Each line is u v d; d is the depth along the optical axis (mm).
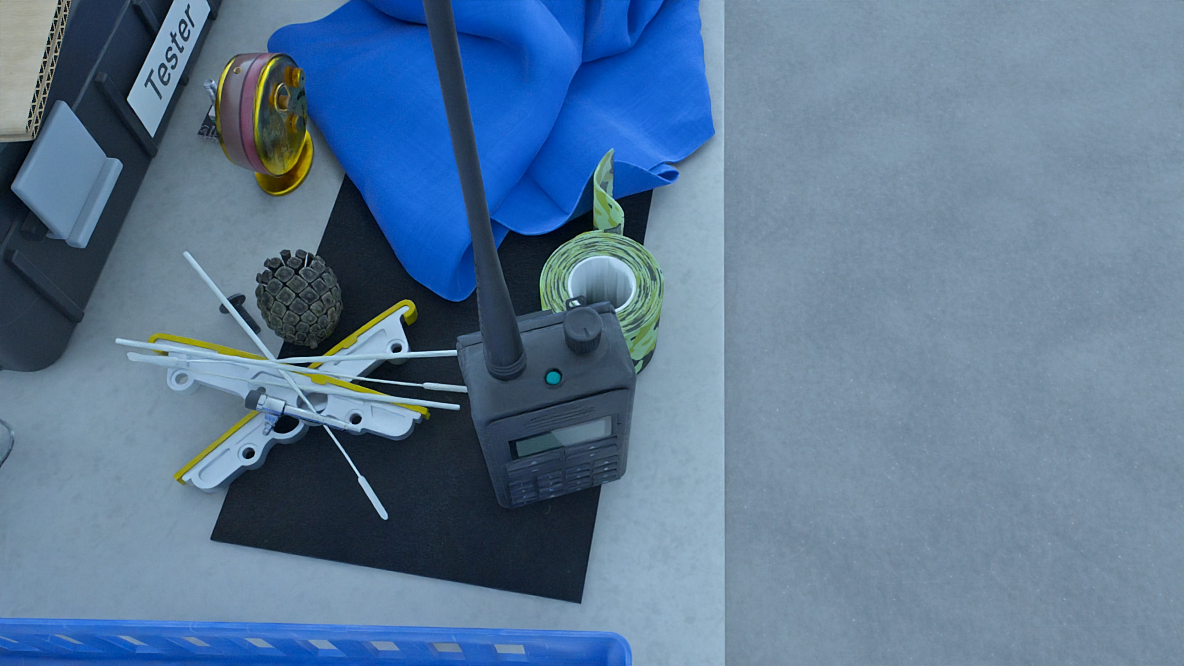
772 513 1174
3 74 359
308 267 414
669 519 403
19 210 386
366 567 391
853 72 1521
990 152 1448
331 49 505
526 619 382
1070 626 1116
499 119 475
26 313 397
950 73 1523
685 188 485
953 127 1470
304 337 414
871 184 1416
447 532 396
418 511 400
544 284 395
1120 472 1207
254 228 469
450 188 454
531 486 376
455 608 384
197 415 422
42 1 378
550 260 401
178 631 320
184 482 401
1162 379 1270
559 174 474
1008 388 1261
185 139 495
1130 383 1267
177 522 399
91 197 412
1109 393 1259
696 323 448
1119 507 1186
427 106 473
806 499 1184
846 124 1470
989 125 1473
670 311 451
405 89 479
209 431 418
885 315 1310
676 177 477
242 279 455
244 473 406
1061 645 1106
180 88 497
